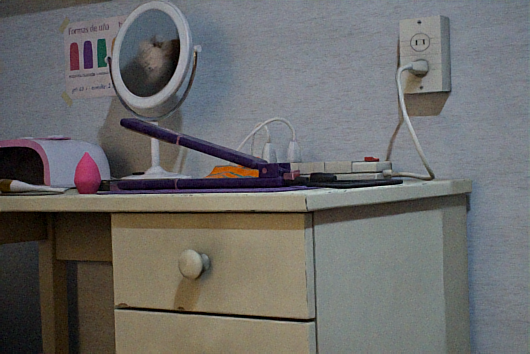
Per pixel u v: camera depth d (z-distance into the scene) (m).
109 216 2.002
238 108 1.899
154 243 1.406
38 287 2.214
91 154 1.944
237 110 1.900
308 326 1.272
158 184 1.473
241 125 1.896
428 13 1.677
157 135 1.471
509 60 1.603
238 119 1.900
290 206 1.261
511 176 1.608
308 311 1.272
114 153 2.076
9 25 2.236
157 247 1.403
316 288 1.285
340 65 1.774
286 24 1.833
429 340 1.522
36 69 2.194
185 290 1.378
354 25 1.755
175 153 1.987
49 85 2.173
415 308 1.489
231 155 1.399
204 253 1.358
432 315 1.531
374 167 1.645
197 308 1.368
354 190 1.337
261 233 1.305
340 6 1.769
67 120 2.147
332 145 1.788
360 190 1.349
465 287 1.622
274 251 1.295
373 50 1.736
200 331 1.366
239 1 1.889
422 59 1.648
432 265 1.534
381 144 1.734
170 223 1.389
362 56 1.749
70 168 1.893
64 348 2.105
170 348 1.397
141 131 1.489
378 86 1.734
